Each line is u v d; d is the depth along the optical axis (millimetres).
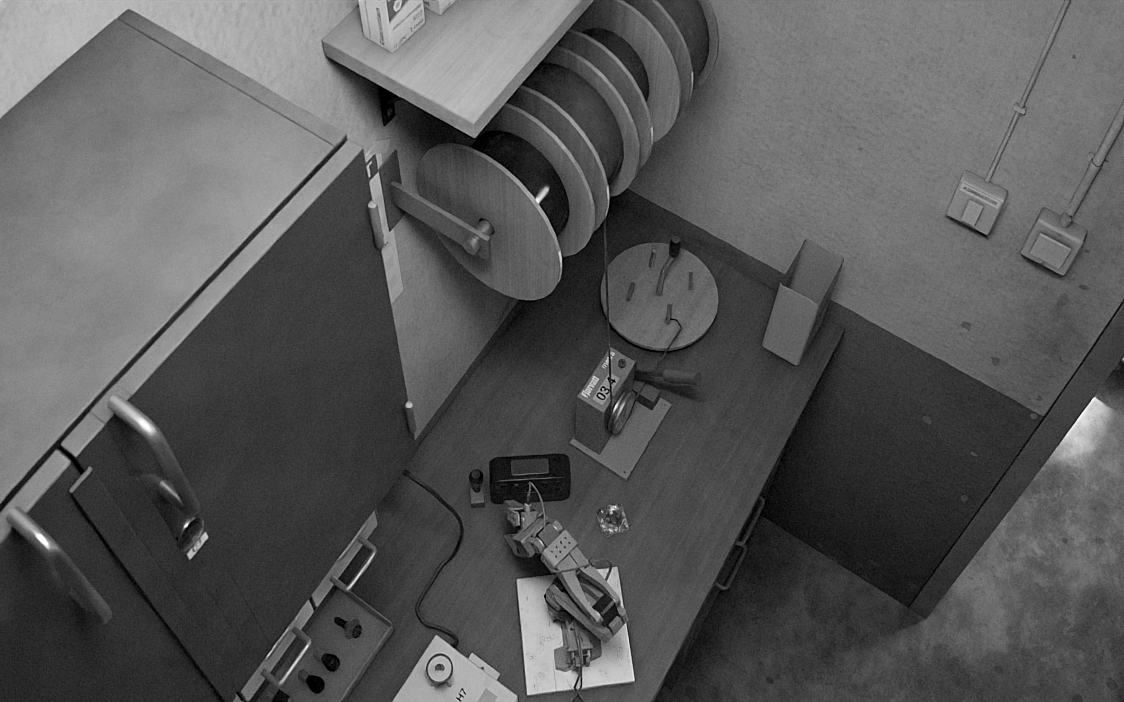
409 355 1732
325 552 1072
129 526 739
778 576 2739
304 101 1186
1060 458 2942
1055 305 1778
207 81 844
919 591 2631
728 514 1865
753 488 1894
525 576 1794
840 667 2609
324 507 1024
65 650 735
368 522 1273
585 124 1403
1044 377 1900
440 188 1413
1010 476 2129
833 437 2406
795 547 2784
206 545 854
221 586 906
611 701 1682
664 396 1996
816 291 2049
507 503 1702
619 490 1886
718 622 2668
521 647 1727
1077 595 2717
